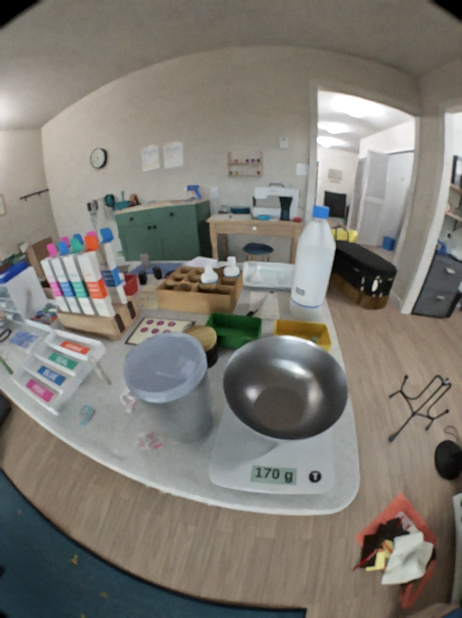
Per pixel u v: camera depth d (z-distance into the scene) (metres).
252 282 0.660
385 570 0.277
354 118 2.213
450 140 0.648
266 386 0.327
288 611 0.230
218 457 0.241
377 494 0.616
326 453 0.235
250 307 0.549
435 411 0.888
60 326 0.500
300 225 1.477
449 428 0.761
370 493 0.630
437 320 1.652
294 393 0.317
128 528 0.535
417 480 0.599
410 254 1.591
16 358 0.382
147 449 0.259
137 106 1.266
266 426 0.274
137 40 0.483
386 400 1.036
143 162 1.691
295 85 1.017
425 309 1.657
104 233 0.397
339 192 6.104
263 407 0.299
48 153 1.544
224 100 1.219
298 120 1.251
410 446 0.765
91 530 0.475
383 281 1.594
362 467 0.748
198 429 0.242
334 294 2.045
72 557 0.315
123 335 0.468
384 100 0.853
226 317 0.475
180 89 1.152
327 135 3.752
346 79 0.840
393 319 1.686
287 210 1.484
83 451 0.240
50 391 0.316
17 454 0.649
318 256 0.398
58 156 1.595
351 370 1.256
